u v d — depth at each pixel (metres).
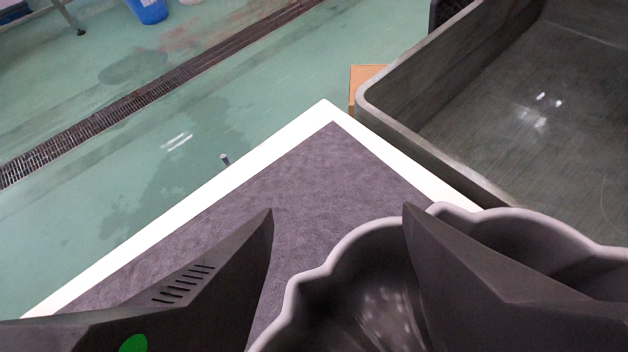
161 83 1.768
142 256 0.283
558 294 0.055
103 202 1.340
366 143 0.333
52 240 1.260
